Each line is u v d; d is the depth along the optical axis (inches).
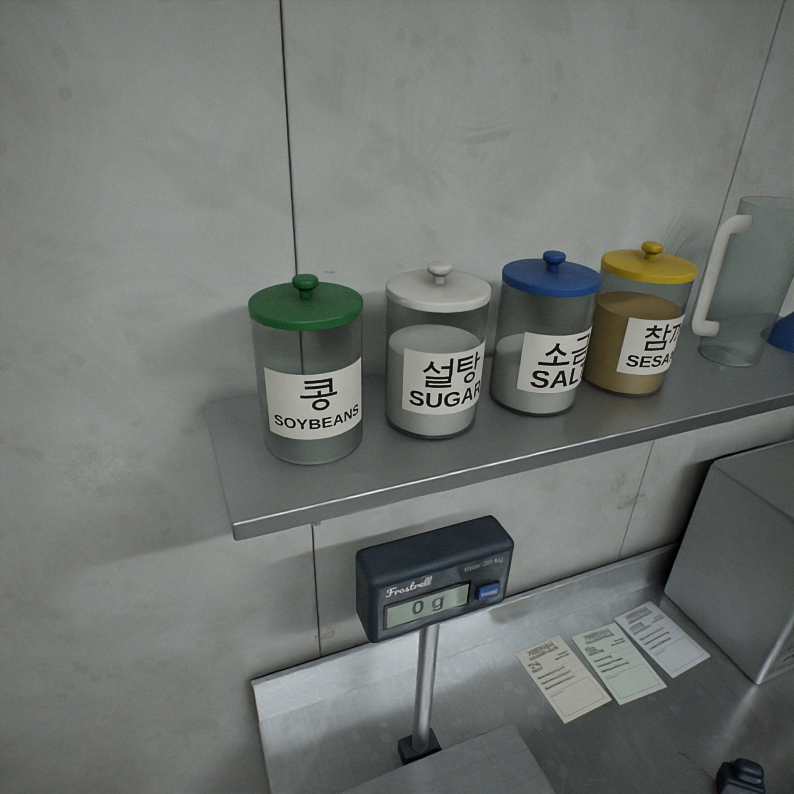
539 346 24.09
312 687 38.50
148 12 19.16
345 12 21.31
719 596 43.01
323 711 38.99
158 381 25.38
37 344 22.80
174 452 27.33
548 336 23.79
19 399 23.54
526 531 40.52
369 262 26.43
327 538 33.69
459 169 25.91
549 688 40.81
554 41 24.73
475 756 34.17
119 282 22.85
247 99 21.48
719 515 41.81
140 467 27.04
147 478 27.45
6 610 27.99
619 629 45.29
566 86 25.91
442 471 22.24
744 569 40.56
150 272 23.10
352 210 24.98
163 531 29.22
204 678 35.46
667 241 32.57
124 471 26.83
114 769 36.38
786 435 47.59
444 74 23.69
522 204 27.96
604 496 42.02
